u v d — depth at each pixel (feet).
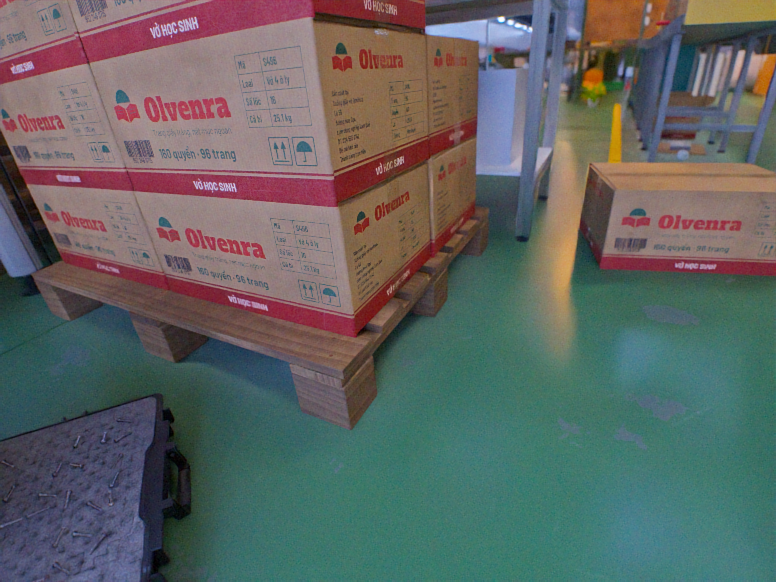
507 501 1.847
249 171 2.070
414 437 2.222
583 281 3.653
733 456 1.942
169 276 2.938
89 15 2.064
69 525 1.665
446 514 1.815
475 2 4.736
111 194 2.793
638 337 2.862
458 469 2.021
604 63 26.177
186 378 2.813
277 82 1.738
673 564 1.539
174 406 2.566
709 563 1.526
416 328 3.172
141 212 2.743
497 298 3.493
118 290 3.117
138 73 2.108
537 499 1.843
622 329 2.962
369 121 2.043
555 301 3.381
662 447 2.031
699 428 2.114
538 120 3.899
